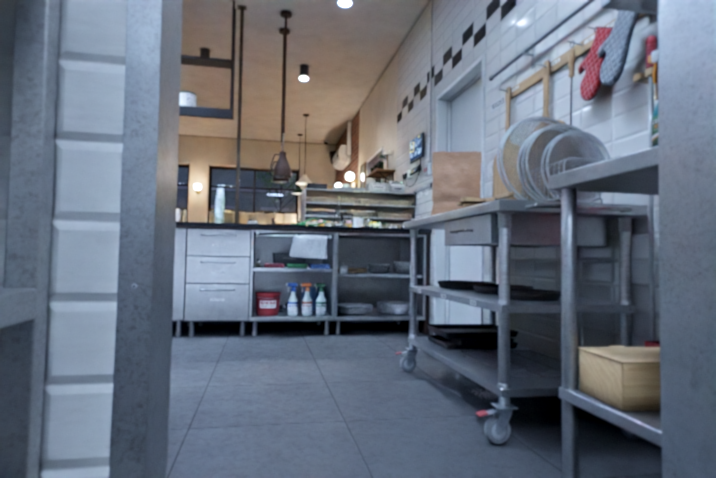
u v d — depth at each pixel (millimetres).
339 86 6665
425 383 2570
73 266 600
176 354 3203
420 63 4661
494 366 1992
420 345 2619
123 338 606
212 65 4548
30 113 555
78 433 594
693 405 848
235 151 9700
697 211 848
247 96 7160
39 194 554
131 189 614
